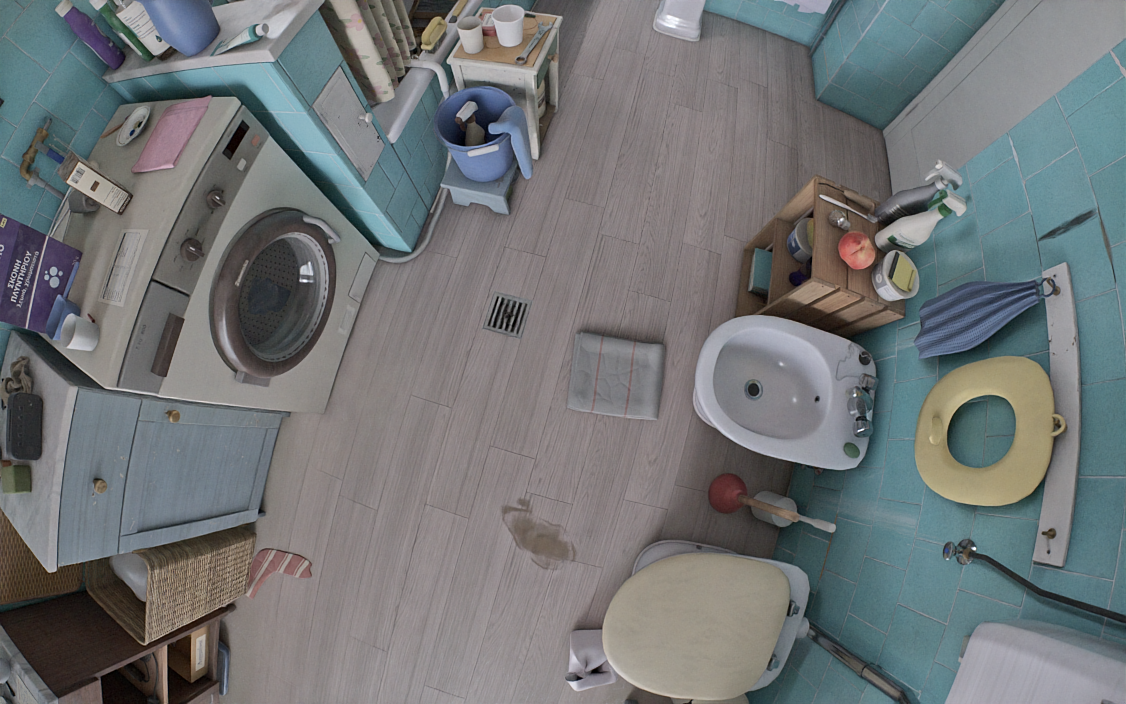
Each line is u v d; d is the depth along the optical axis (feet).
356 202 3.534
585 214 4.715
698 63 5.304
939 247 2.504
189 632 2.805
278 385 3.231
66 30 1.301
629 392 4.237
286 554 3.868
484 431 4.200
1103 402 0.954
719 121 5.046
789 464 4.083
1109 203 0.949
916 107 4.211
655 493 4.050
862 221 2.929
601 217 4.706
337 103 2.483
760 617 2.444
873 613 2.168
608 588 3.839
